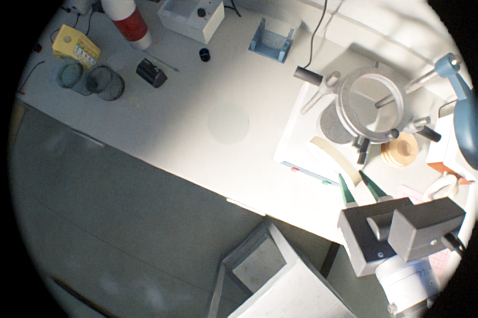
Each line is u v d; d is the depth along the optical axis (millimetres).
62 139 1450
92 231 1382
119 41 628
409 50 535
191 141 596
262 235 1257
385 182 592
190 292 1351
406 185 592
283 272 593
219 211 1415
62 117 598
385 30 526
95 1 647
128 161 1442
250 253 1161
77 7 583
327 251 1397
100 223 1390
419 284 185
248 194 582
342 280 1116
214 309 771
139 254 1373
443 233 166
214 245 1390
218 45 630
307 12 570
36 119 1464
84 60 567
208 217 1410
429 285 179
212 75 619
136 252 1374
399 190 587
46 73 614
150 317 1323
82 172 1427
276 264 1143
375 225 242
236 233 1401
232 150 595
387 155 571
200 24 560
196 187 1430
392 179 593
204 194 1426
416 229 162
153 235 1389
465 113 272
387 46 556
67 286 1328
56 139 1450
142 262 1367
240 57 627
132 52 624
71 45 509
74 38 511
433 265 563
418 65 560
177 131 598
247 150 596
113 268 1357
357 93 510
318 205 582
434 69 316
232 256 1240
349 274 1082
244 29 638
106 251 1369
